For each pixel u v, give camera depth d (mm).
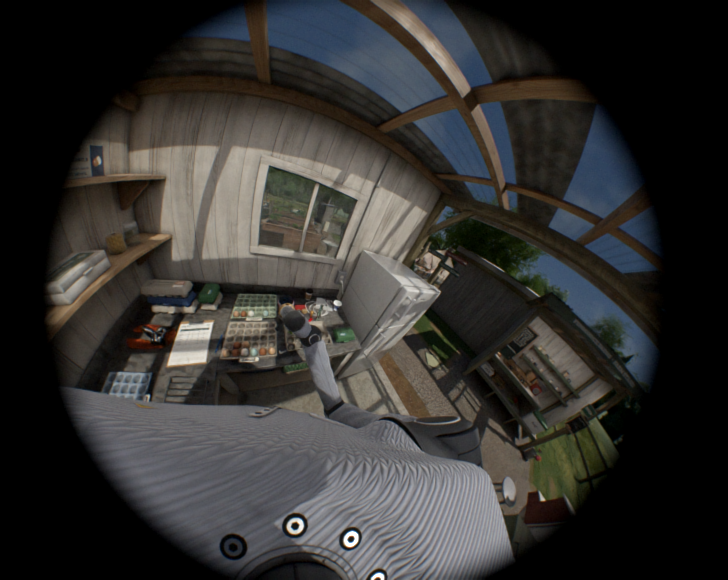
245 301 816
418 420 170
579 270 387
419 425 138
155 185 224
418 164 778
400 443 96
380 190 849
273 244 1189
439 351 2675
